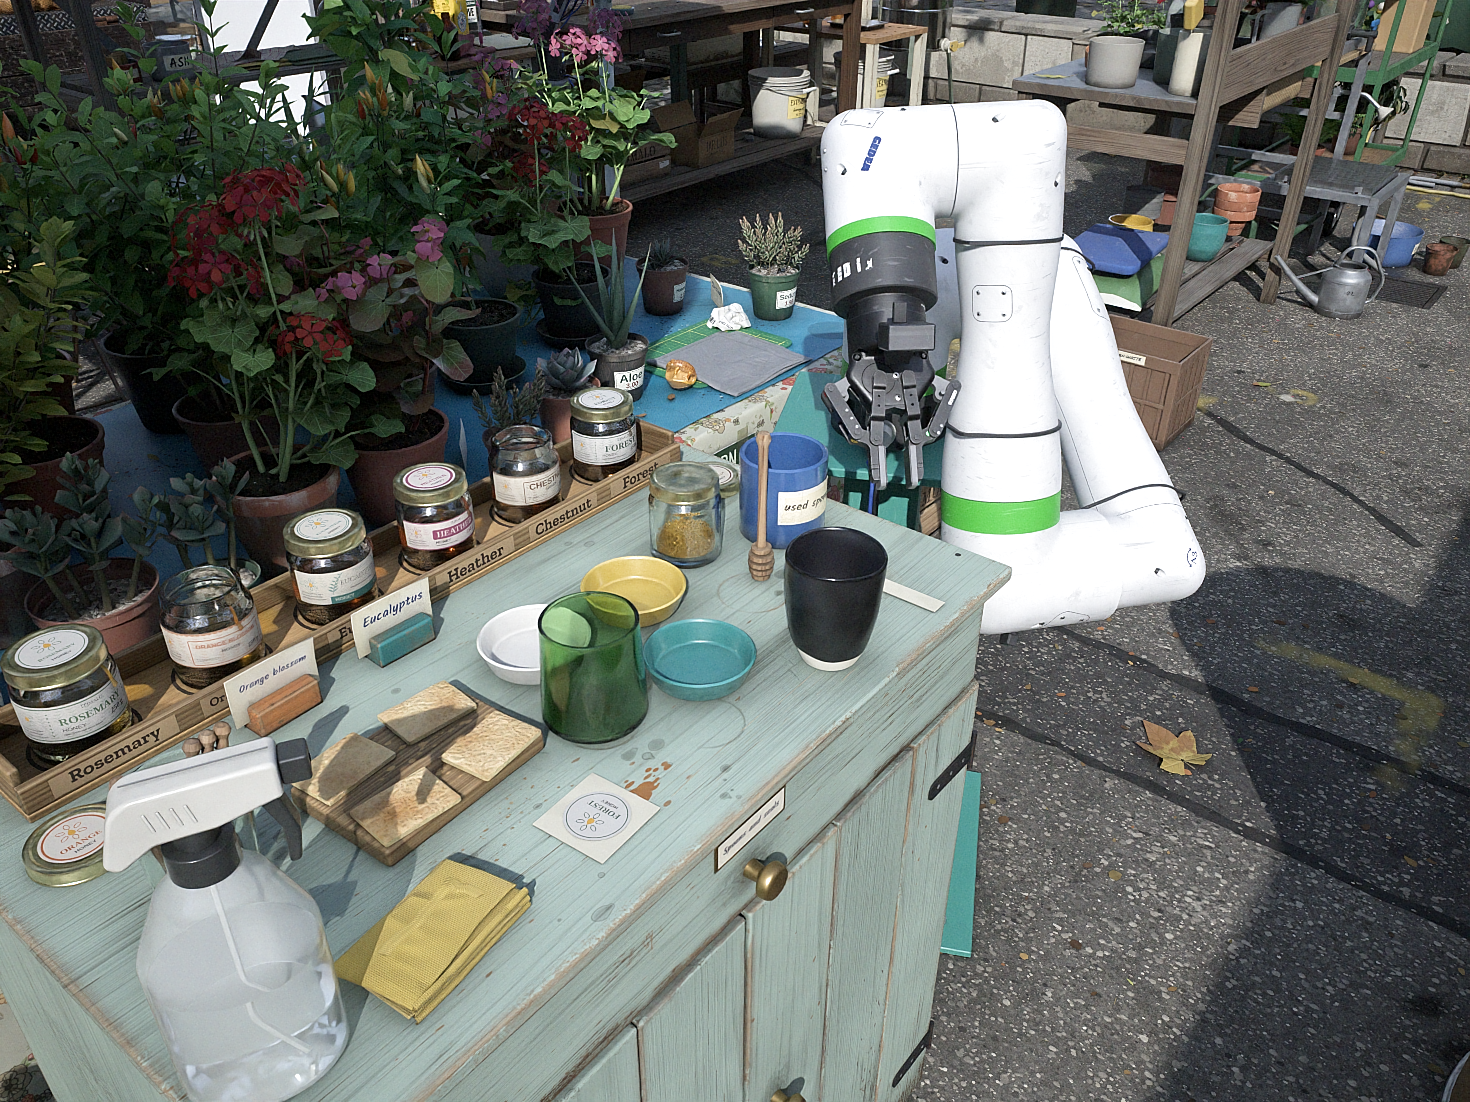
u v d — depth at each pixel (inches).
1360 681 92.03
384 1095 25.25
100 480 42.49
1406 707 89.36
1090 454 52.08
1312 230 182.40
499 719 34.54
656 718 35.95
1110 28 258.17
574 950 28.51
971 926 70.51
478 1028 26.66
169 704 35.95
